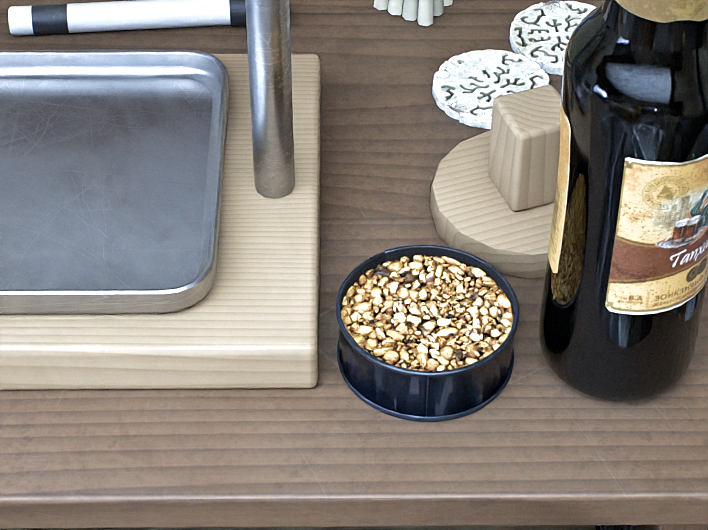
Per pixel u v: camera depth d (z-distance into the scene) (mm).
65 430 717
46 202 773
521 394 732
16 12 899
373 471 702
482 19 920
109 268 743
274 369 722
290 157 768
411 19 917
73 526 703
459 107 860
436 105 869
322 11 925
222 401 728
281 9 711
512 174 774
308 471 702
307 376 725
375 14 923
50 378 725
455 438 714
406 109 866
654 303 681
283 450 709
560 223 682
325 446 711
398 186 825
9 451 708
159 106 821
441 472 702
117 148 799
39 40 906
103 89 830
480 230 780
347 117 862
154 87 832
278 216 771
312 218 771
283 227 766
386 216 810
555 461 706
